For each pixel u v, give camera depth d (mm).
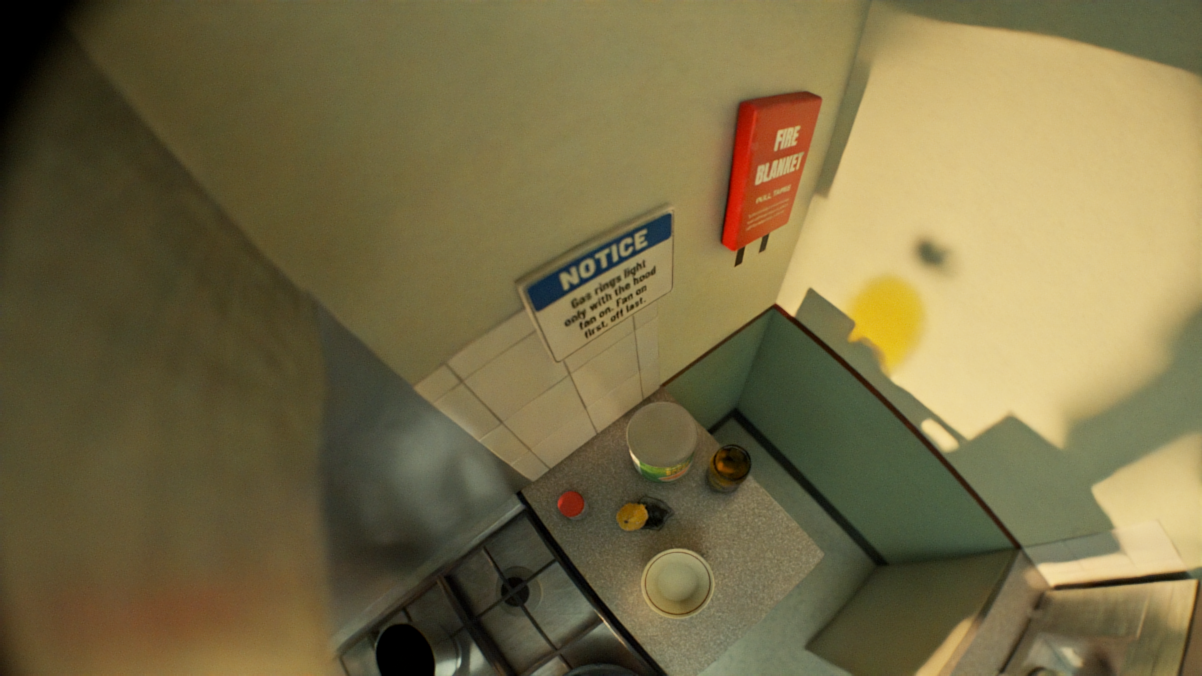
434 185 265
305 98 135
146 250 66
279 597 81
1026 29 211
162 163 77
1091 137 240
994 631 671
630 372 812
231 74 86
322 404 188
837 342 1015
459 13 158
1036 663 567
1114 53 145
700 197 530
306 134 154
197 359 89
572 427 815
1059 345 466
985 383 664
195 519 62
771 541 817
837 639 1286
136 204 60
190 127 87
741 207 553
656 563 735
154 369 64
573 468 897
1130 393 369
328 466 384
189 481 66
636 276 558
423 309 358
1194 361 245
